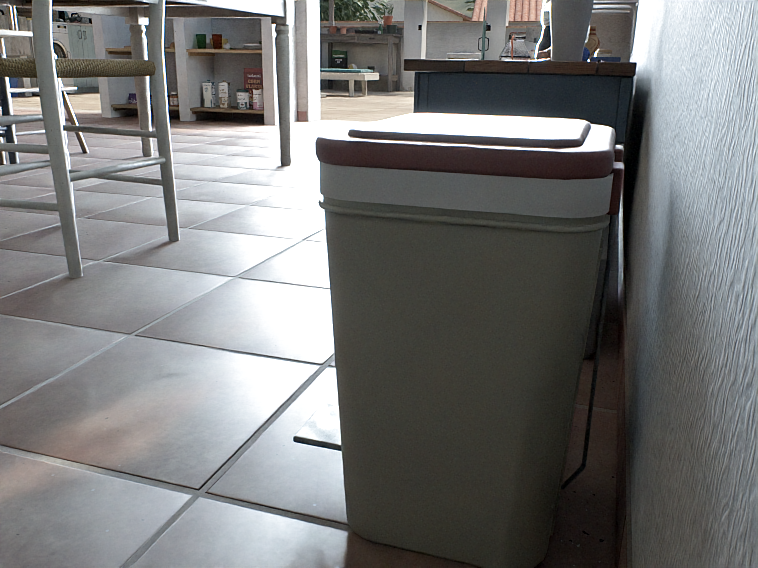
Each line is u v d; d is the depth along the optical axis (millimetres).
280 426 906
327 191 580
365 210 566
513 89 1329
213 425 906
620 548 626
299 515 732
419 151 535
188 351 1133
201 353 1127
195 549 677
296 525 714
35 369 1060
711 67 426
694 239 411
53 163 1424
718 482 263
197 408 949
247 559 664
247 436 881
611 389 1025
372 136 569
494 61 1314
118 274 1530
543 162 508
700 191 409
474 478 623
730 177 315
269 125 5058
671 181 602
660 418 476
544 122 677
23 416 921
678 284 463
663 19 1043
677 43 717
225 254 1700
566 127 627
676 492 365
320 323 1264
